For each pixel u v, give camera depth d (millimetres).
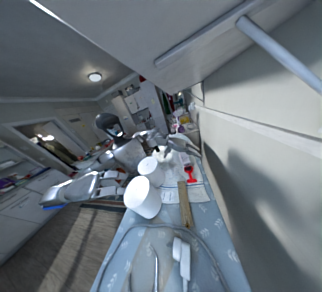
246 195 293
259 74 172
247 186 279
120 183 1667
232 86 259
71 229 1290
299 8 97
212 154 594
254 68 180
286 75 132
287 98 136
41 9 825
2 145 1525
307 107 117
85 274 813
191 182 325
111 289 184
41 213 1525
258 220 257
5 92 1549
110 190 232
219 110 370
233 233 482
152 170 311
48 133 2629
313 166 122
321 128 105
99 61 1722
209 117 512
